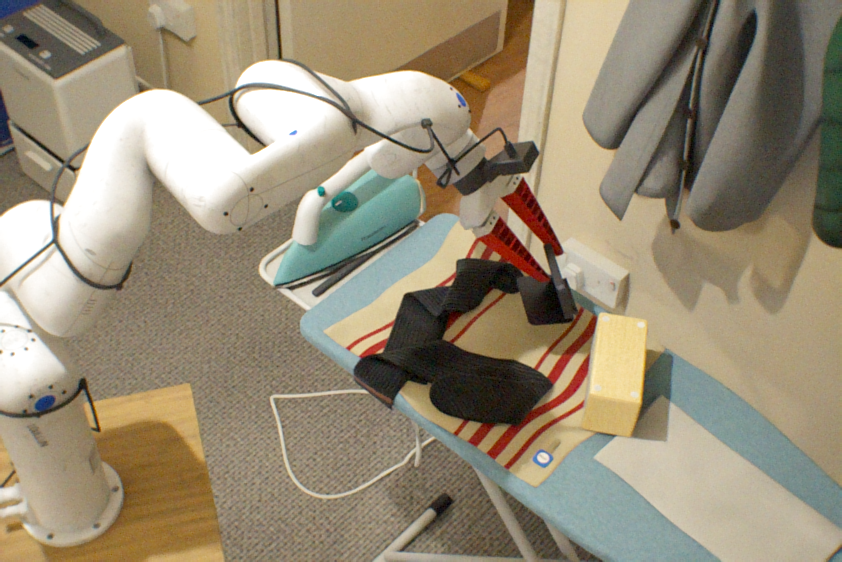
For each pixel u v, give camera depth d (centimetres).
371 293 168.1
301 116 114.1
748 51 166.2
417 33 318.9
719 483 146.9
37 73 267.7
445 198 309.5
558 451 149.7
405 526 239.4
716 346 218.5
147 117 113.1
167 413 150.8
